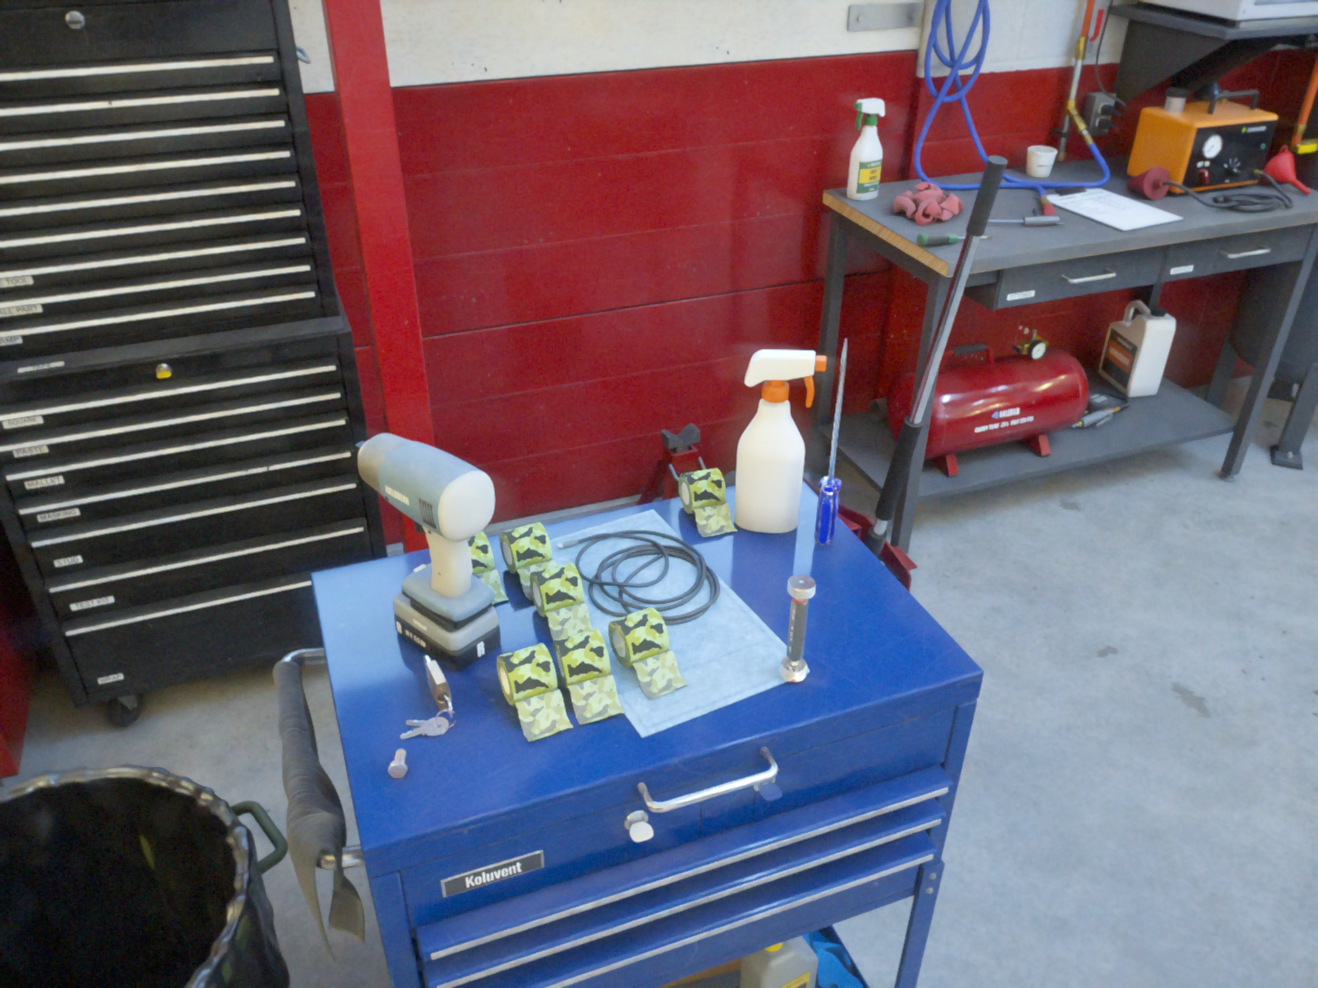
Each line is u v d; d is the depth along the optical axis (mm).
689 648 1240
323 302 2108
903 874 1377
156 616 2215
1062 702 2524
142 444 2049
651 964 1272
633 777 1085
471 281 2732
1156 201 2860
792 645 1169
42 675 2583
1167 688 2566
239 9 1802
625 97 2634
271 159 1940
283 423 2122
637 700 1167
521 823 1059
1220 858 2147
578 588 1268
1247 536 3110
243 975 1300
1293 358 3342
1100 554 3031
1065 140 3083
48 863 1523
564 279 2823
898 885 1386
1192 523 3166
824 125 2870
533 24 2468
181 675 2347
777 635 1263
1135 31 3010
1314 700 2533
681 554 1388
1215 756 2381
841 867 1297
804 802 1217
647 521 1461
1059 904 2055
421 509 1100
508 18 2441
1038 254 2540
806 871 1292
